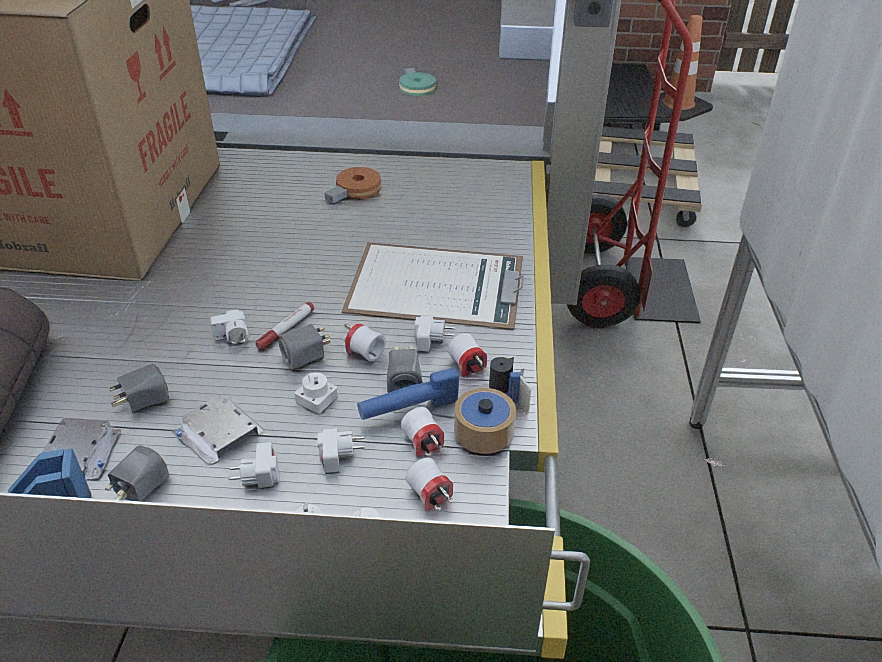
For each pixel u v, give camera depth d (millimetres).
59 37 1272
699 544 2172
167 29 1586
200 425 1262
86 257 1553
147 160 1549
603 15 1619
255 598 978
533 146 2010
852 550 2162
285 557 918
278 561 924
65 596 1006
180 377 1374
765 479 2343
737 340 2808
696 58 4014
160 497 1182
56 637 1952
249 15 2607
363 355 1386
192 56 1710
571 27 1681
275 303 1529
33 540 931
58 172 1436
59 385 1356
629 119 3761
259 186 1853
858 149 1402
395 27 2616
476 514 1165
